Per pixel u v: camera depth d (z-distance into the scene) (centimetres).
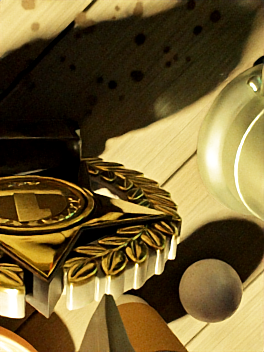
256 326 42.9
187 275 36.6
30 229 21.2
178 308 39.9
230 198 36.0
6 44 29.5
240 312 41.8
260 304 42.1
